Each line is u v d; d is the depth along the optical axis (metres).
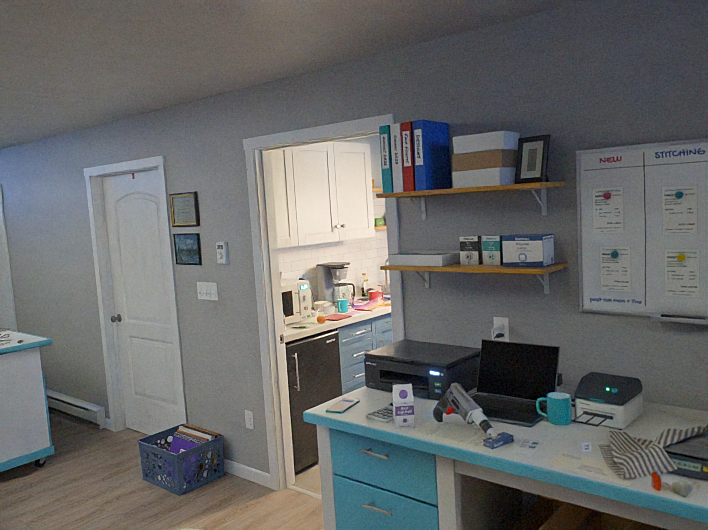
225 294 3.907
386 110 2.957
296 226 4.352
